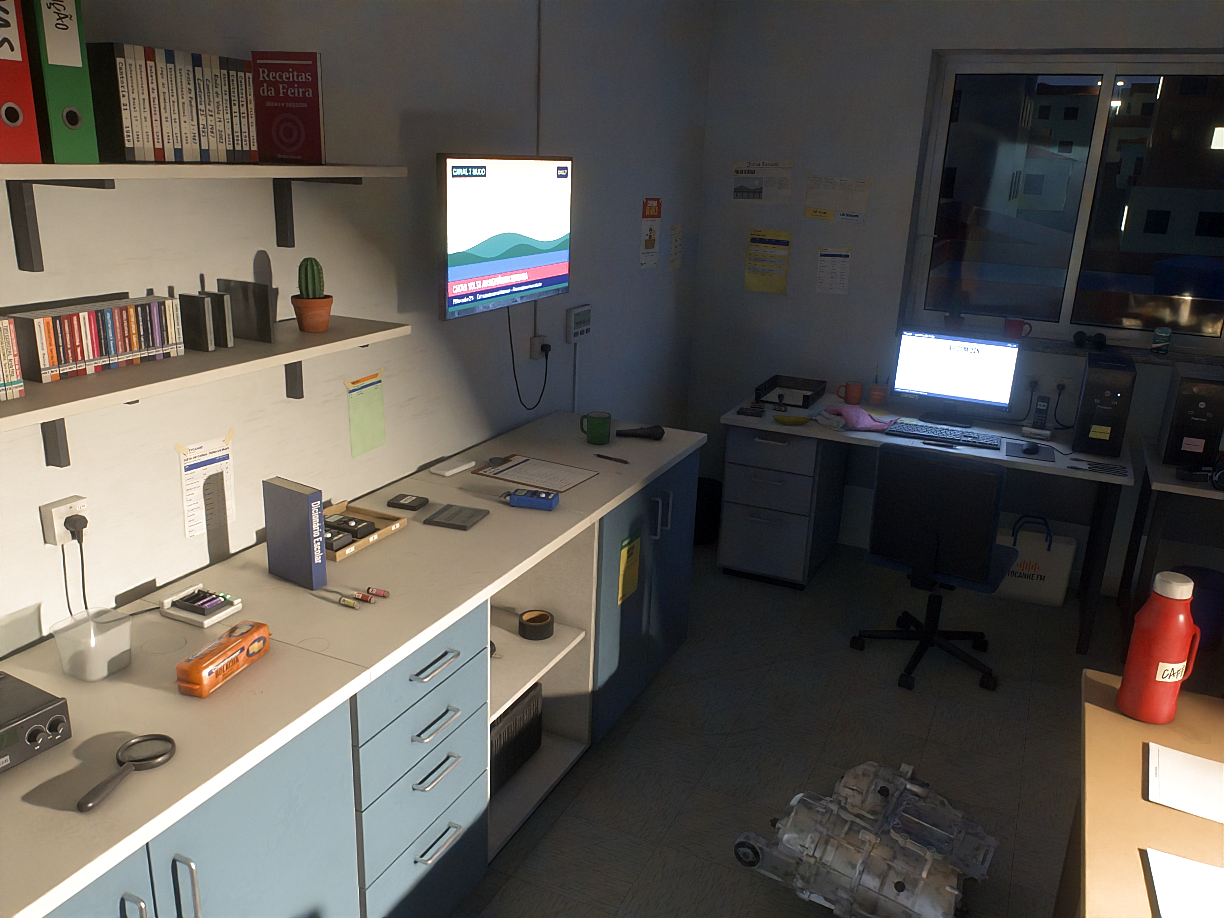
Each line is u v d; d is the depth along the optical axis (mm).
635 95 3890
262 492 2352
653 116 4083
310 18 2245
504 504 2669
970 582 3406
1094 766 1840
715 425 5030
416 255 2755
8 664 1773
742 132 4584
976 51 4166
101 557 1968
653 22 3932
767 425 4129
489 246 2754
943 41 4130
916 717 3389
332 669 1800
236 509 2284
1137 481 4255
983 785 3030
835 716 3375
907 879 2312
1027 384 4311
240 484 2282
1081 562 4442
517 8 3018
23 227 1684
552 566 2856
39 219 1735
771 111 4503
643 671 3285
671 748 3155
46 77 1424
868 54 4266
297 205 2303
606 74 3633
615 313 4057
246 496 2306
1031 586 4290
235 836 1581
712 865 2642
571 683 2939
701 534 4790
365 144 2485
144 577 2073
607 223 3848
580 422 3293
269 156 2078
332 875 1844
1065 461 3765
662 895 2528
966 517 3289
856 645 3820
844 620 4084
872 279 4508
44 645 1843
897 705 3459
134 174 1576
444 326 2938
